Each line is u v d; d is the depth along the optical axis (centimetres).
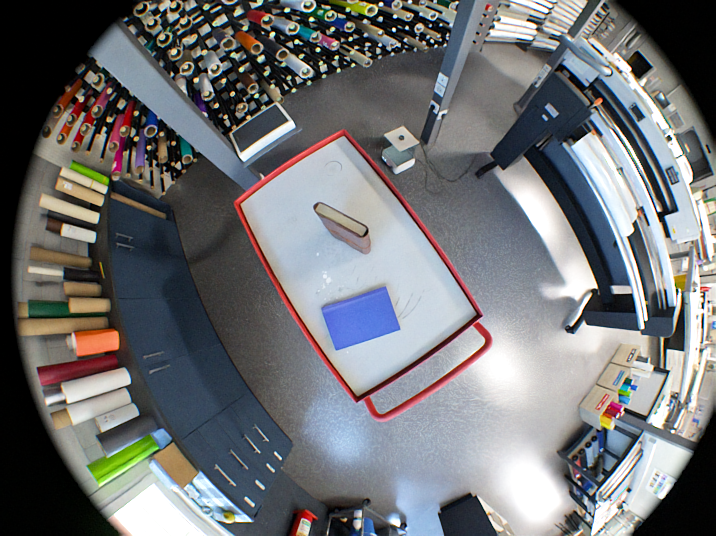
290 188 73.9
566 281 159.5
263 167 167.7
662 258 50.9
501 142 133.9
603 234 109.1
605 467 112.7
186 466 50.4
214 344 136.8
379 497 140.0
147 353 72.2
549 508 126.4
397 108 173.8
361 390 67.7
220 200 165.1
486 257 160.9
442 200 164.8
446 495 139.5
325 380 152.3
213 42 70.3
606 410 113.6
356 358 68.7
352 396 65.9
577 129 69.9
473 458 144.4
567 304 157.5
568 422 145.1
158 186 153.9
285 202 73.4
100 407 31.7
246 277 158.9
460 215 163.8
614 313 102.5
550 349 153.8
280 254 71.7
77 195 40.0
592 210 109.9
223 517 44.1
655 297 59.8
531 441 144.5
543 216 164.9
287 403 150.0
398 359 68.7
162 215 146.8
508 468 141.6
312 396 150.9
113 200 74.2
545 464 139.7
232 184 166.5
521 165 169.5
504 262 160.7
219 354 135.7
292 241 72.1
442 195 165.2
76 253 51.0
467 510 115.9
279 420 148.3
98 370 41.3
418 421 149.2
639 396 93.6
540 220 164.4
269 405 149.5
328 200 73.4
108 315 60.4
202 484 52.7
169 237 138.2
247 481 74.4
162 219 134.8
